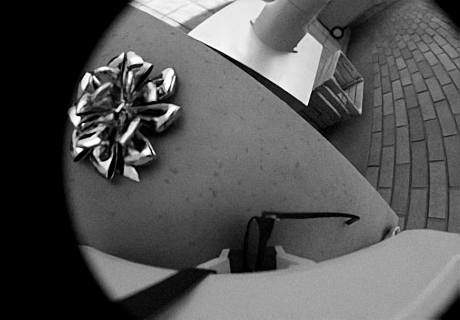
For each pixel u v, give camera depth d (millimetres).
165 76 65
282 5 225
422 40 587
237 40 285
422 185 390
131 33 52
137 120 52
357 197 181
